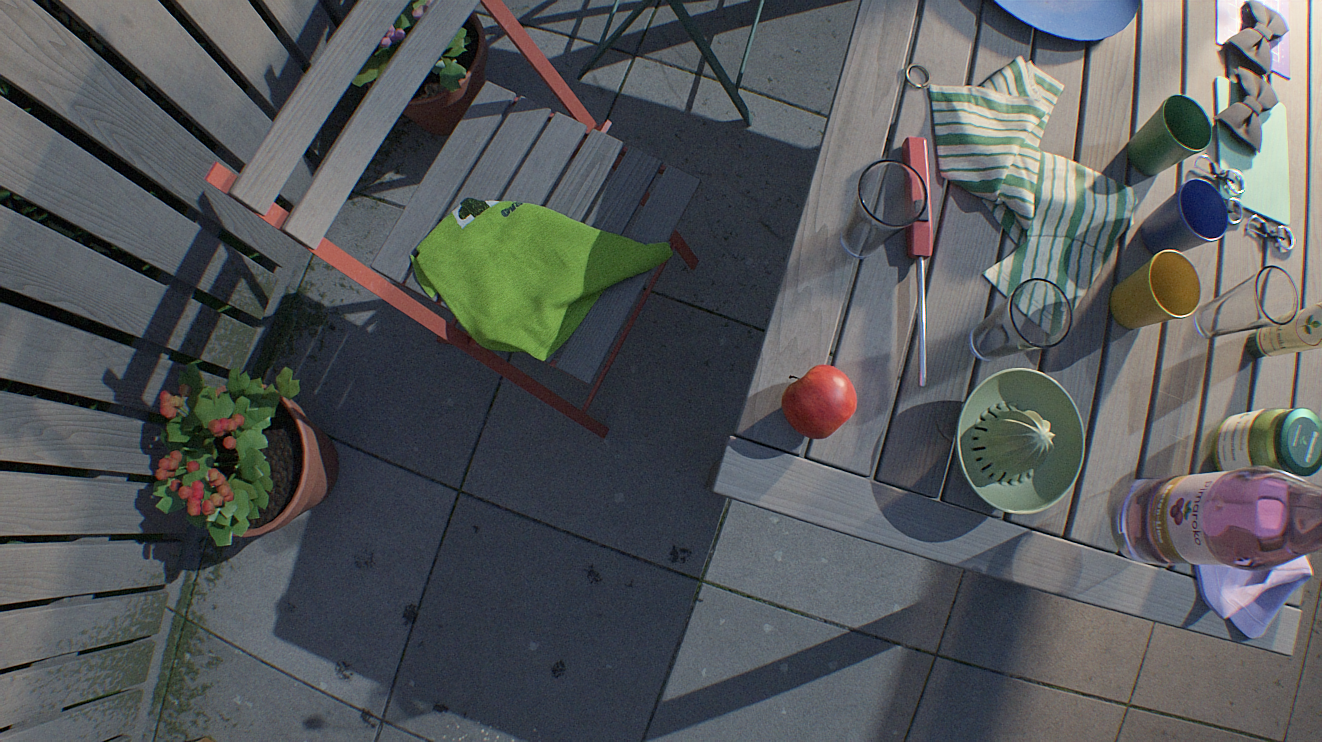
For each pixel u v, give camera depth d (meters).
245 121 1.184
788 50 1.637
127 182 0.954
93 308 0.965
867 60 0.821
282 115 0.722
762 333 1.525
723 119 1.603
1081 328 0.772
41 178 0.792
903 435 0.750
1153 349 0.769
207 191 1.153
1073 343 0.769
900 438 0.749
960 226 0.788
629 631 1.424
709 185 1.576
